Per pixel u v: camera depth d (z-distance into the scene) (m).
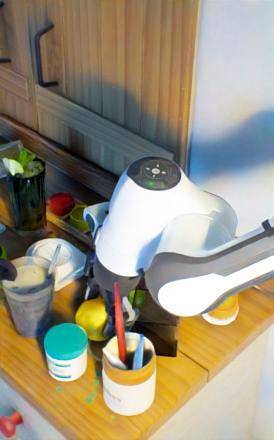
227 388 1.210
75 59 1.273
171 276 0.815
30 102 1.441
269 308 1.195
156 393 1.044
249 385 1.294
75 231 1.331
